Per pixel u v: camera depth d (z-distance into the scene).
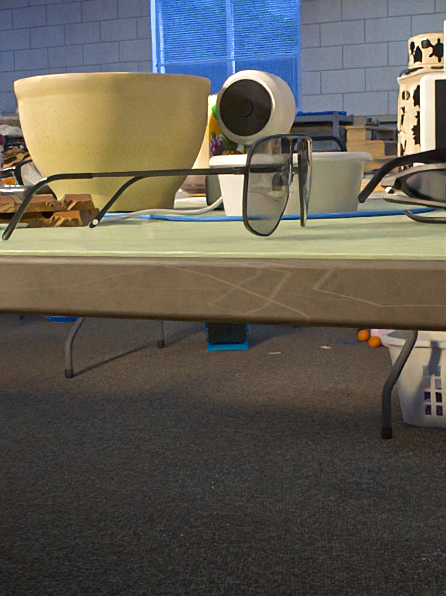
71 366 4.130
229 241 0.484
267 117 0.878
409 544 2.213
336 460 2.865
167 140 0.838
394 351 3.205
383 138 5.647
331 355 4.485
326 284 0.402
